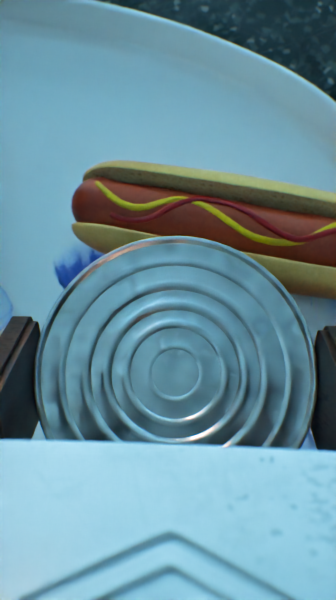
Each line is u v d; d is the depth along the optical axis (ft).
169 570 0.221
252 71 0.824
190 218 0.705
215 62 0.836
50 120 0.839
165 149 0.830
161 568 0.220
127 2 0.907
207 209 0.707
